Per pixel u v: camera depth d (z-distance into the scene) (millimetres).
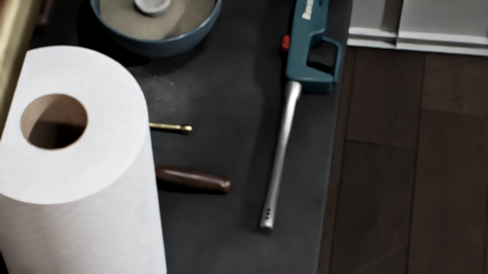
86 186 792
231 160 1071
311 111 1098
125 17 1101
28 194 789
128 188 818
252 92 1109
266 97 1106
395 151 2133
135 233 871
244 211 1044
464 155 2128
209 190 1055
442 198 2083
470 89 2201
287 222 1039
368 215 2066
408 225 2056
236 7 1160
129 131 814
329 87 1096
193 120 1093
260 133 1086
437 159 2124
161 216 1042
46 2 1139
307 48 1108
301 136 1084
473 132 2152
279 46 1136
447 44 2232
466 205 2076
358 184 2098
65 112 848
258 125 1090
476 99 2189
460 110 2177
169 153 1075
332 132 1086
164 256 999
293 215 1042
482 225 2056
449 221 2060
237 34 1143
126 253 880
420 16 2172
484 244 2037
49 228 814
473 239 2042
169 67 1124
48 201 786
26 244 842
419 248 2033
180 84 1114
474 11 2146
